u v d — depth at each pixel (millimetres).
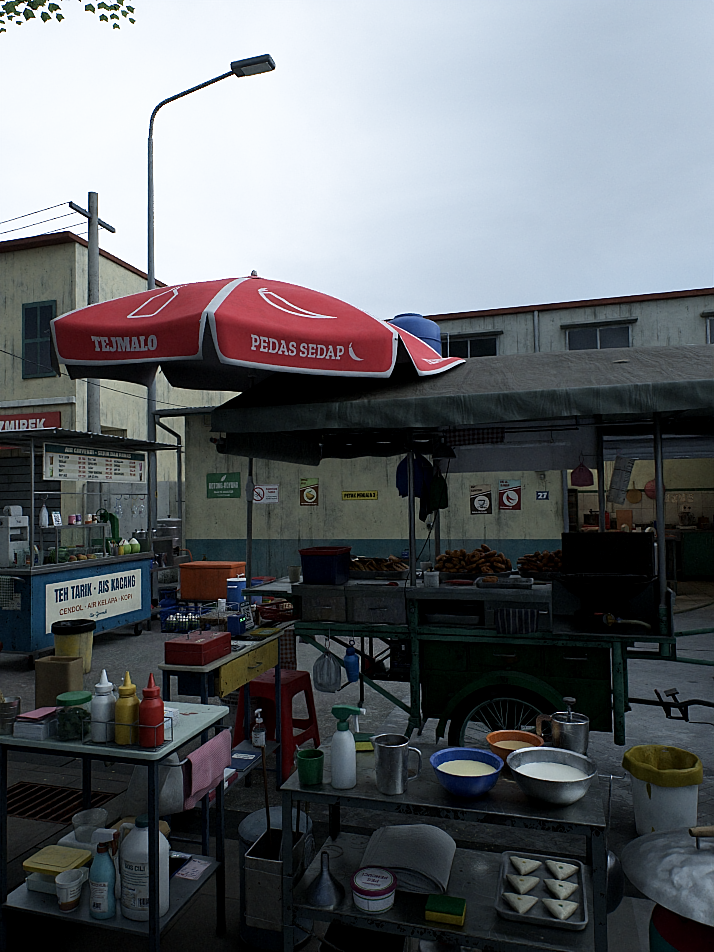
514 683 3068
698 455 8489
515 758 1732
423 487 4054
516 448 3963
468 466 4041
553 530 9047
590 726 3101
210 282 3424
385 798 1673
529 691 3085
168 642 2708
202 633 2879
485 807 1615
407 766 1714
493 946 1583
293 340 2880
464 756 1794
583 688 3122
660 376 2749
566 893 1732
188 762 1979
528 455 3941
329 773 1833
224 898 2252
